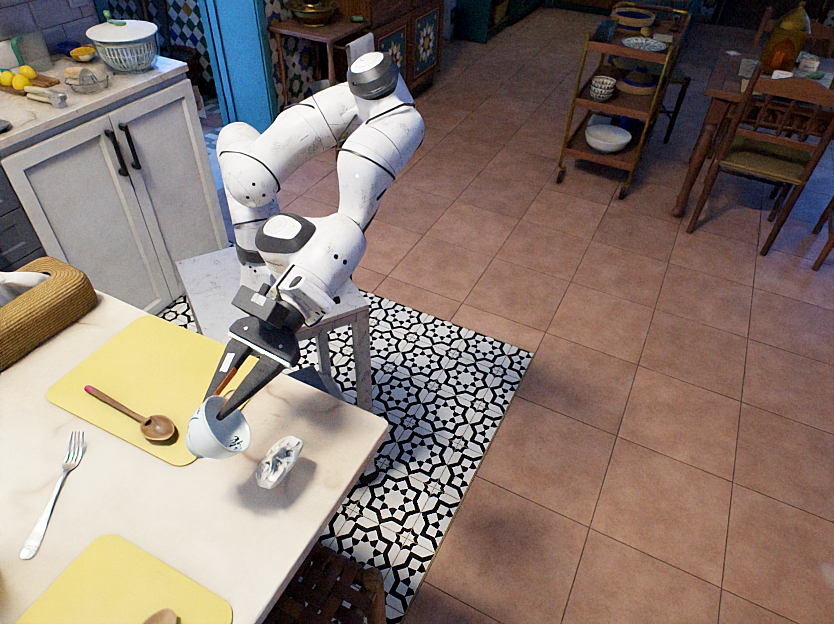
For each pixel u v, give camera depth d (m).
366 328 1.441
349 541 1.784
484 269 2.837
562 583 1.708
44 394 0.997
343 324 1.393
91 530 0.818
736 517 1.883
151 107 2.130
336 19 3.377
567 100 4.481
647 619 1.639
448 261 2.878
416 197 3.329
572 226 3.149
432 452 2.036
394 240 3.000
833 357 2.450
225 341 1.283
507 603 1.661
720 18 6.121
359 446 0.936
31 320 1.049
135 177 2.169
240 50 3.327
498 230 3.098
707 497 1.935
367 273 2.786
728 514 1.891
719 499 1.931
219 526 0.828
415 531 1.815
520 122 4.147
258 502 0.857
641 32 3.125
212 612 0.737
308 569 1.057
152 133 2.187
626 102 3.204
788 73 2.805
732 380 2.334
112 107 2.010
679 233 3.128
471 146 3.839
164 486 0.872
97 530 0.818
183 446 0.921
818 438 2.131
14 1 2.062
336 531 1.807
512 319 2.570
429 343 2.442
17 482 0.870
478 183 3.471
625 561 1.763
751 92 2.582
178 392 1.003
